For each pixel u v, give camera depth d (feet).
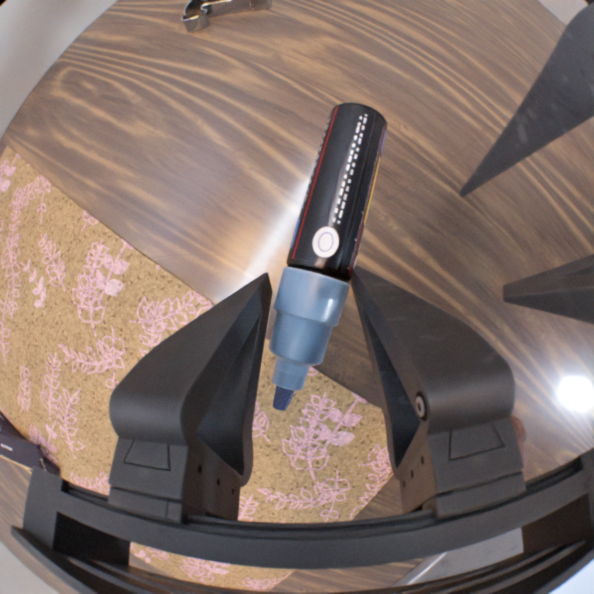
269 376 0.712
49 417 0.698
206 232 0.709
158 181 0.700
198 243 0.709
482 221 0.728
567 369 0.757
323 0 0.686
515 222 0.731
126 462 0.180
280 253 0.716
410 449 0.213
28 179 0.667
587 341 0.757
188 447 0.187
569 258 0.742
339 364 0.730
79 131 0.682
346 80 0.703
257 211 0.711
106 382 0.701
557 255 0.740
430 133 0.715
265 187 0.709
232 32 0.685
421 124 0.713
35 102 0.663
